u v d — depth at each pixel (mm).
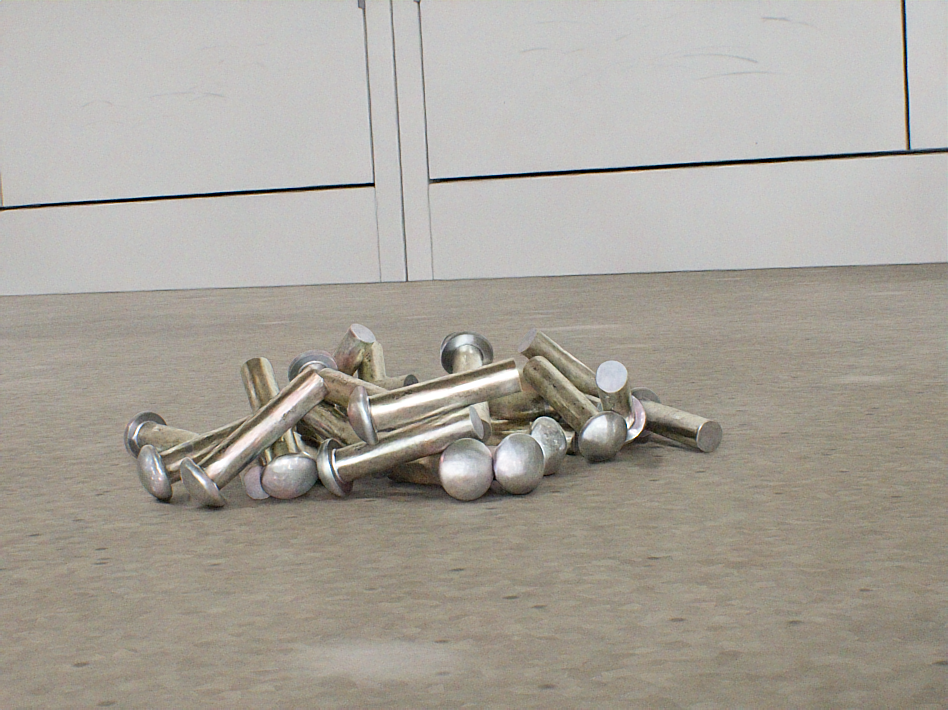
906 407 478
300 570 303
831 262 1343
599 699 215
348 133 1503
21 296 1654
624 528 326
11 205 1660
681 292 1105
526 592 276
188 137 1570
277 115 1530
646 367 631
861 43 1315
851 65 1320
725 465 394
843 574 276
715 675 222
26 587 301
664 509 343
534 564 298
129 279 1613
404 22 1470
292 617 268
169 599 285
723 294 1058
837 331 742
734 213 1371
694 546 305
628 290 1163
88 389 664
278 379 663
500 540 321
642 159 1397
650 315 906
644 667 228
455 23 1451
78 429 533
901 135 1311
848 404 492
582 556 302
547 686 222
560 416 436
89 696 228
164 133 1580
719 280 1230
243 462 374
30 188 1648
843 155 1769
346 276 1519
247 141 1545
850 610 252
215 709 219
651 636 244
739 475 379
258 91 1535
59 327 1094
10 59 1642
